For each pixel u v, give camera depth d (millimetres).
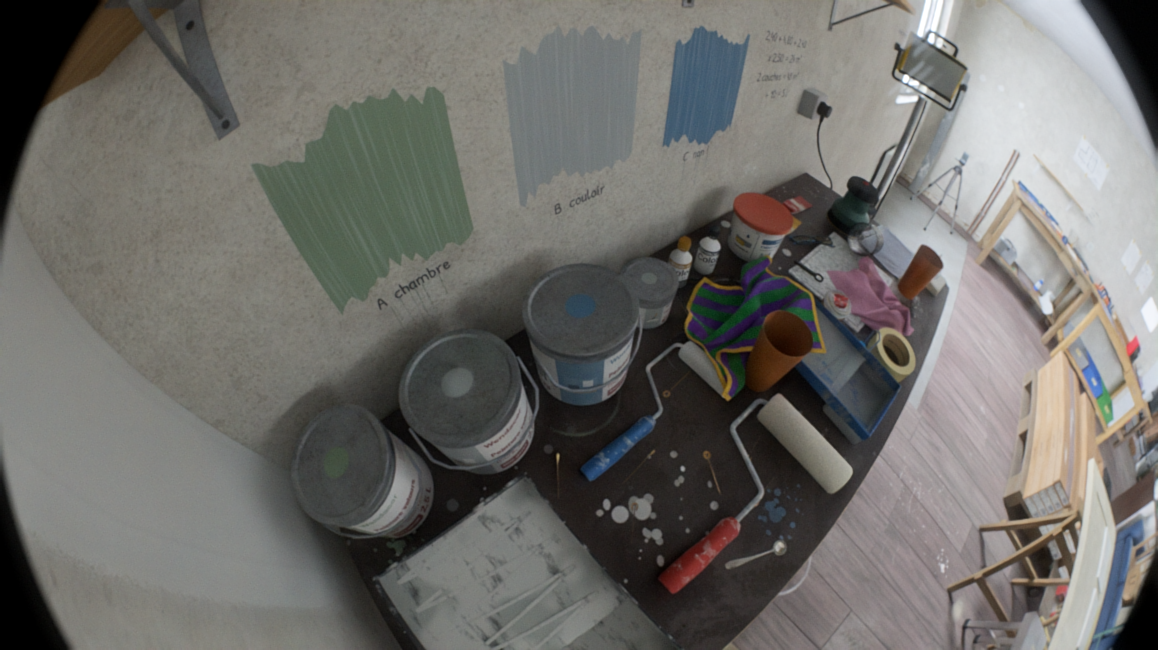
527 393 593
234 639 158
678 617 408
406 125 299
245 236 249
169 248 184
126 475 130
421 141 323
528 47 311
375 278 400
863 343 603
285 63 173
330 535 487
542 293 504
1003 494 1051
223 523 253
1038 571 702
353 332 427
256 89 170
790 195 916
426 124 312
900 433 1327
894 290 728
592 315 483
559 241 574
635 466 528
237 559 242
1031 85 816
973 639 679
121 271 142
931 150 2181
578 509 495
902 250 810
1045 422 990
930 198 2547
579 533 476
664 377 608
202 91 114
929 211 2445
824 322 626
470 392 424
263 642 192
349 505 343
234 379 324
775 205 714
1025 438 1143
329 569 416
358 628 372
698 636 391
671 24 376
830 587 1014
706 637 389
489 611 376
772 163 837
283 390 394
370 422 397
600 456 513
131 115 77
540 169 450
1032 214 1325
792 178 987
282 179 245
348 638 334
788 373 608
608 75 396
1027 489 890
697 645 384
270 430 411
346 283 375
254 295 293
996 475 1122
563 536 430
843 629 910
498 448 452
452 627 359
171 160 142
